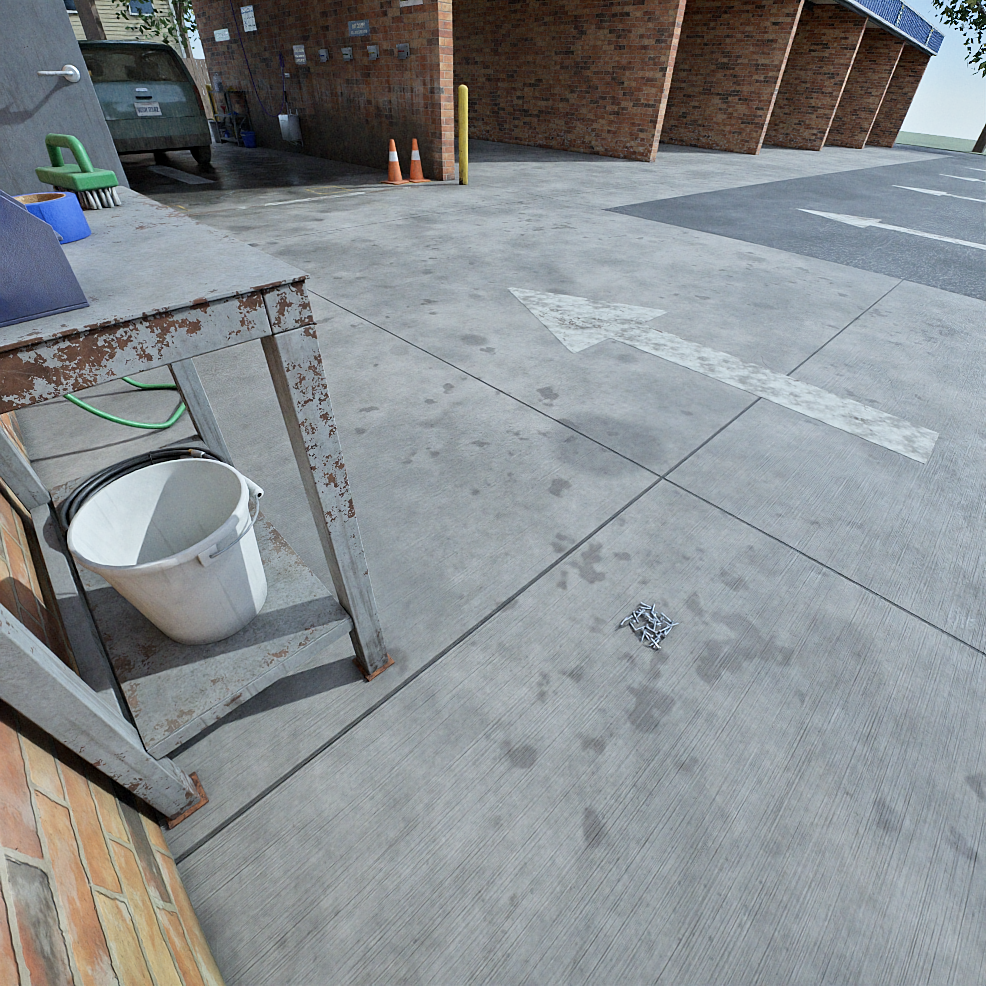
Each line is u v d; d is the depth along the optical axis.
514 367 2.108
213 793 0.822
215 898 0.710
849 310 2.887
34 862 0.419
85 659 0.776
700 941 0.692
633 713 0.960
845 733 0.936
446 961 0.669
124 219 0.691
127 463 1.126
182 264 0.521
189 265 0.518
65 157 2.174
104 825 0.595
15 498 1.089
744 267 3.512
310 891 0.724
